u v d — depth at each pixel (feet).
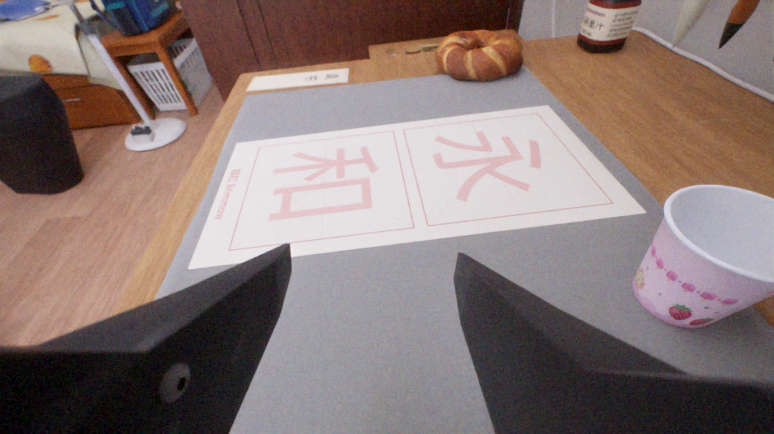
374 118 1.217
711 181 0.864
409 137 1.108
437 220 0.838
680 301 0.560
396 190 0.930
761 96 1.113
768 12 1.143
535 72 1.380
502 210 0.843
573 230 0.782
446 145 1.058
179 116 6.893
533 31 2.745
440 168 0.981
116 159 5.936
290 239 0.835
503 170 0.950
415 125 1.157
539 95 1.231
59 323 3.669
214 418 0.221
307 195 0.947
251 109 1.350
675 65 1.319
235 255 0.814
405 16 3.106
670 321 0.606
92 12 6.181
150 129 6.036
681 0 1.448
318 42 3.239
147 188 5.258
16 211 5.133
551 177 0.913
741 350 0.571
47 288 4.026
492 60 1.282
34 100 4.375
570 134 1.043
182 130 6.339
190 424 0.196
